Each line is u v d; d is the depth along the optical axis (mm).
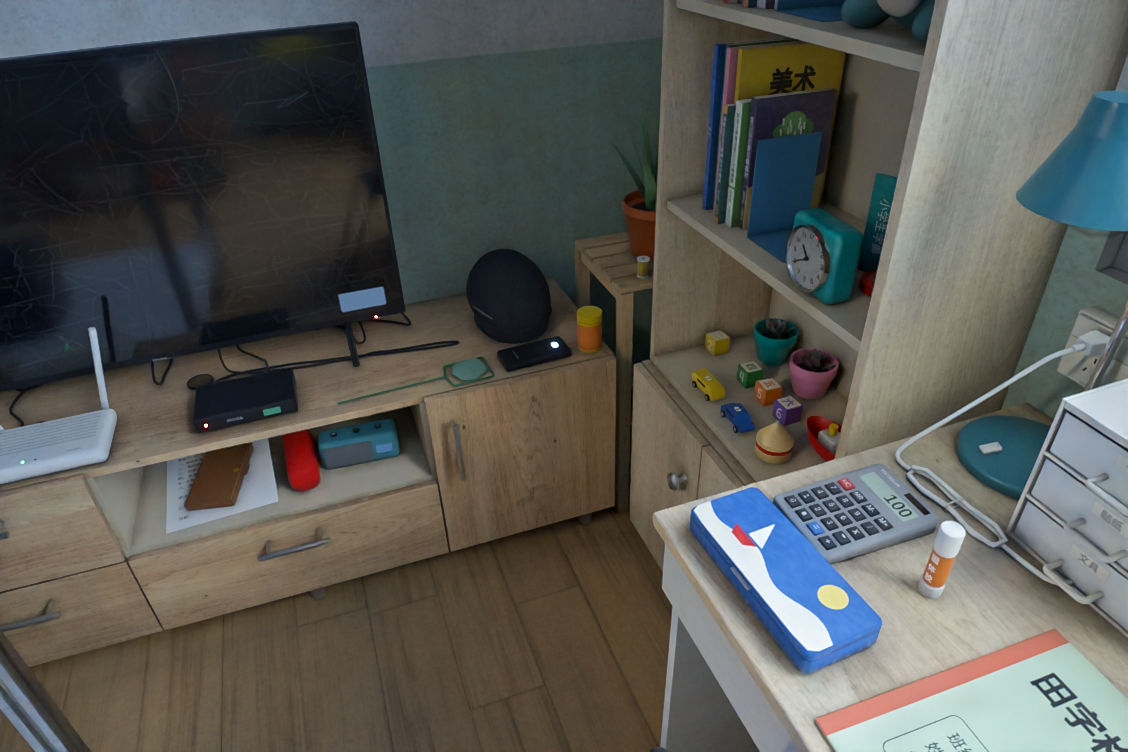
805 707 615
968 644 659
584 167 1676
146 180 1240
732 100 1099
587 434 1566
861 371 866
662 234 1313
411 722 1376
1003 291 873
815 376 1275
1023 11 672
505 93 1528
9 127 1130
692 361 1435
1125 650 645
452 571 1682
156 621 1433
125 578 1357
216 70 1191
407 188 1562
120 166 1215
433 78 1464
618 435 1682
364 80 1278
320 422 1348
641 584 1634
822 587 680
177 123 1211
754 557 713
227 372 1484
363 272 1461
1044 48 703
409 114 1484
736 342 1488
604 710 1386
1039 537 730
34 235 1222
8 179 1166
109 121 1175
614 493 1691
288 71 1229
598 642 1512
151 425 1342
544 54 1513
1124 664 634
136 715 1398
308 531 1446
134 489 1452
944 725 592
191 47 1162
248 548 1418
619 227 1790
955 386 938
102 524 1281
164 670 1481
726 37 1160
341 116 1295
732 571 705
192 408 1383
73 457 1230
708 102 1208
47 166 1177
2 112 1117
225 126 1239
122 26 1241
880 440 942
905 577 725
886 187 949
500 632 1540
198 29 1282
